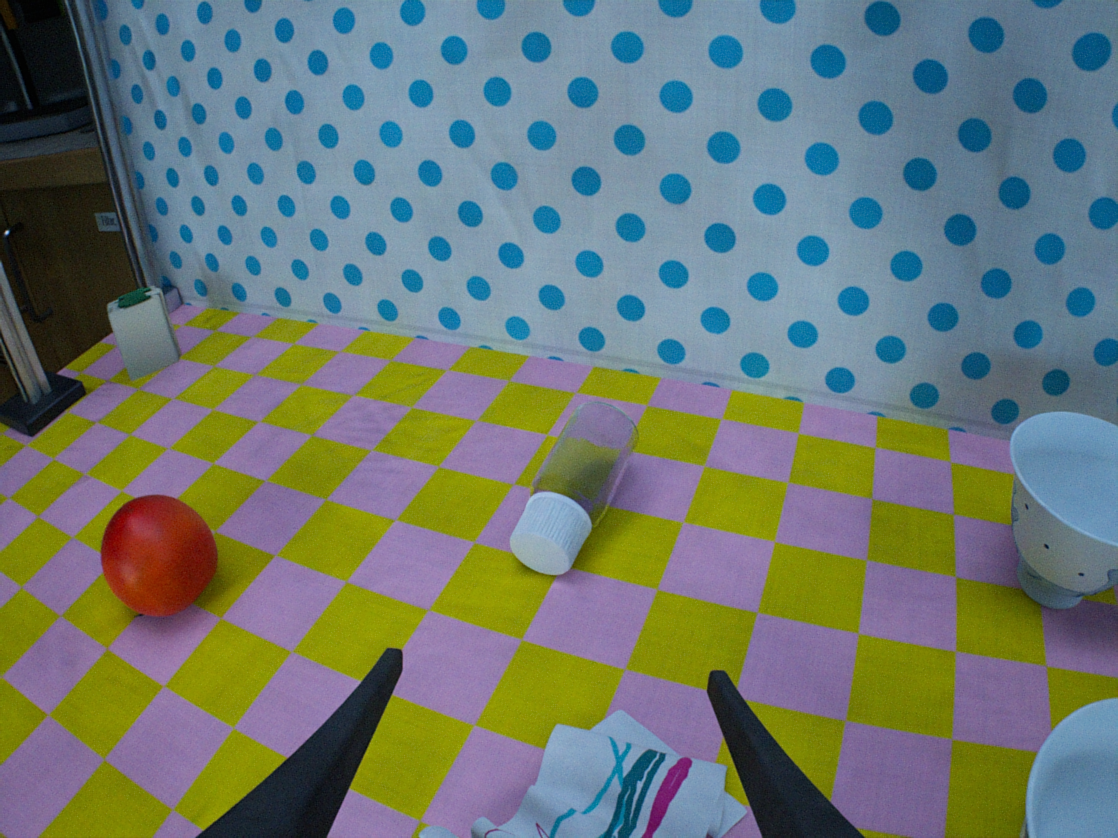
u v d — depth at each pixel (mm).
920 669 255
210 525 344
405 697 261
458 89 378
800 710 247
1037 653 251
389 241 456
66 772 221
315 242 480
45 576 311
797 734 239
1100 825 171
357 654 279
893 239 336
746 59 314
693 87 332
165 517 279
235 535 338
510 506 350
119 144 489
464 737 247
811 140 325
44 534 337
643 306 415
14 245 823
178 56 429
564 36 340
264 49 403
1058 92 260
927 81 285
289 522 345
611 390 428
